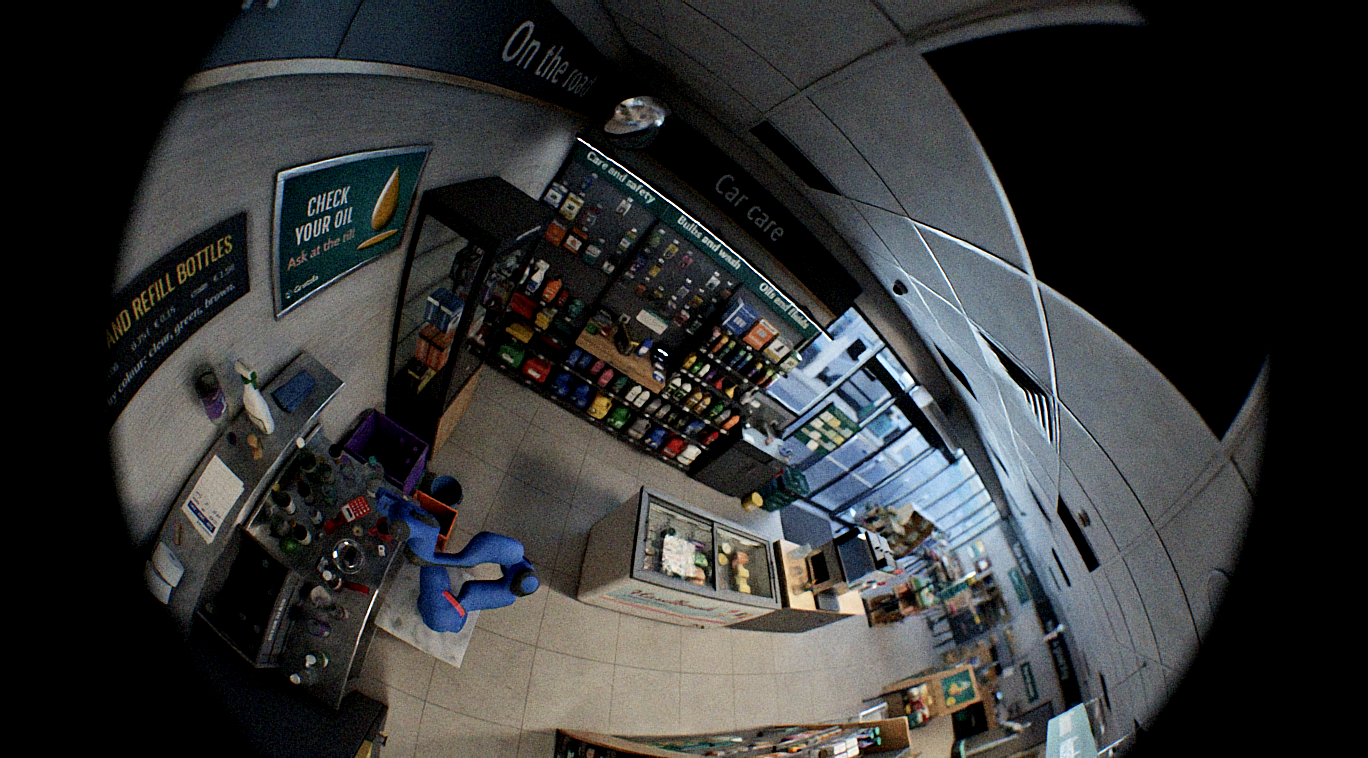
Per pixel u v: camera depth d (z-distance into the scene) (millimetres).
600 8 909
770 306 2967
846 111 687
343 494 879
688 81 1558
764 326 2829
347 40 208
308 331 662
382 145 576
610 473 3095
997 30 136
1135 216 131
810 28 433
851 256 2726
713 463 3538
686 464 3693
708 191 2442
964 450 4381
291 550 547
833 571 2306
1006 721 2056
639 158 2299
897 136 597
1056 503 1260
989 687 2912
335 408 1012
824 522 5089
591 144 1874
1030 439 1307
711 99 1648
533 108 1236
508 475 2369
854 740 1131
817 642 3061
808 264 2778
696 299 2871
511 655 1457
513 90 951
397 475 1400
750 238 2658
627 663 1870
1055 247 354
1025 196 348
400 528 687
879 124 615
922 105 414
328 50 185
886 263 1959
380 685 783
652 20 870
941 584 3599
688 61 1178
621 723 1474
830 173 1340
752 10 486
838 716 2312
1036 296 533
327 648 454
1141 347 219
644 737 1371
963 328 1389
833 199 1743
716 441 3694
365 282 894
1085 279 313
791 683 2440
